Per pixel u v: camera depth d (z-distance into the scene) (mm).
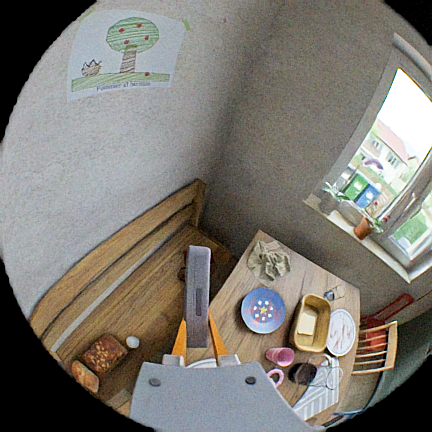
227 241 1326
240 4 196
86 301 278
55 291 134
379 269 706
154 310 527
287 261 688
